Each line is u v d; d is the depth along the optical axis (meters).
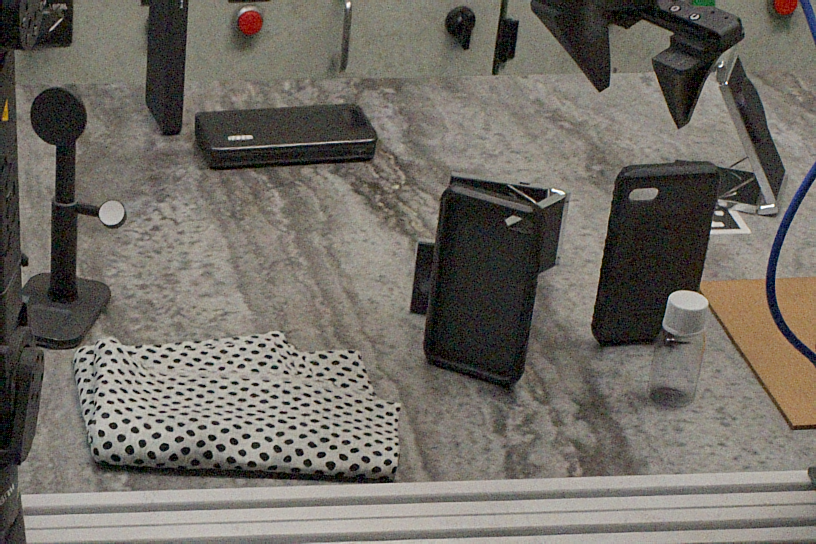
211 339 1.758
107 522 1.504
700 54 1.552
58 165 1.742
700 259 1.743
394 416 1.682
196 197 1.970
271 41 2.276
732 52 1.931
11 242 1.377
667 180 1.701
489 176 2.011
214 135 2.013
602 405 1.707
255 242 1.905
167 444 1.617
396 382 1.729
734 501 1.535
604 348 1.774
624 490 1.546
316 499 1.531
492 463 1.641
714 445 1.664
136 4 2.237
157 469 1.628
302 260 1.881
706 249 1.741
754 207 1.956
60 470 1.625
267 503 1.530
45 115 1.708
